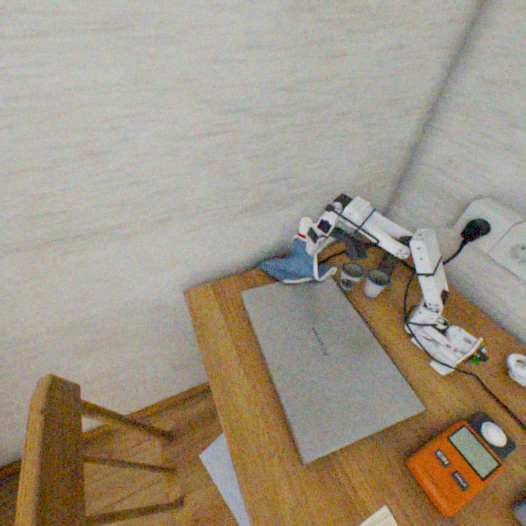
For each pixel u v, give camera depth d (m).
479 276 0.611
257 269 0.695
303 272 0.630
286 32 0.391
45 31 0.298
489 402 0.475
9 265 0.461
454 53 0.528
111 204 0.460
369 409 0.445
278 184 0.575
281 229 0.676
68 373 0.728
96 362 0.744
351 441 0.413
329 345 0.524
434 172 0.643
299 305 0.590
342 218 0.489
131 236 0.518
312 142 0.537
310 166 0.576
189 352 0.912
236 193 0.548
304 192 0.621
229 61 0.388
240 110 0.440
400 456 0.418
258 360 0.524
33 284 0.504
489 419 0.437
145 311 0.682
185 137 0.434
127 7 0.311
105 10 0.306
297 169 0.568
